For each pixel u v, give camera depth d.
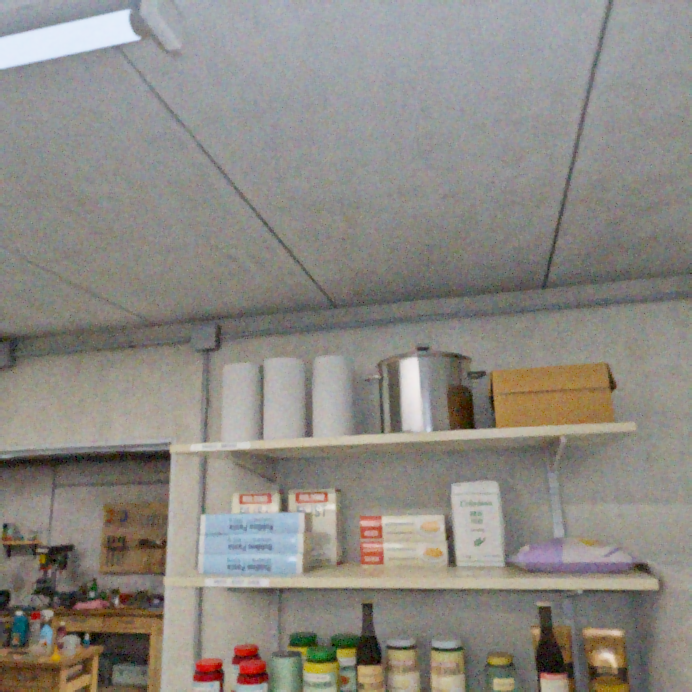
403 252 1.425
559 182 1.124
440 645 1.419
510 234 1.342
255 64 0.800
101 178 1.069
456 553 1.451
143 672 5.825
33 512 6.988
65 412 1.962
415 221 1.267
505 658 1.396
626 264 1.537
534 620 1.510
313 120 0.921
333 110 0.899
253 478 1.765
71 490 6.943
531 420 1.304
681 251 1.462
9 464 7.184
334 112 0.904
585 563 1.269
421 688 1.517
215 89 0.846
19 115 0.892
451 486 1.494
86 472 6.953
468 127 0.949
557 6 0.718
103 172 1.050
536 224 1.296
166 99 0.865
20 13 0.654
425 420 1.407
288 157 1.019
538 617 1.510
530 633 1.506
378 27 0.743
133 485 6.781
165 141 0.965
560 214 1.276
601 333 1.637
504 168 1.071
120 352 1.968
